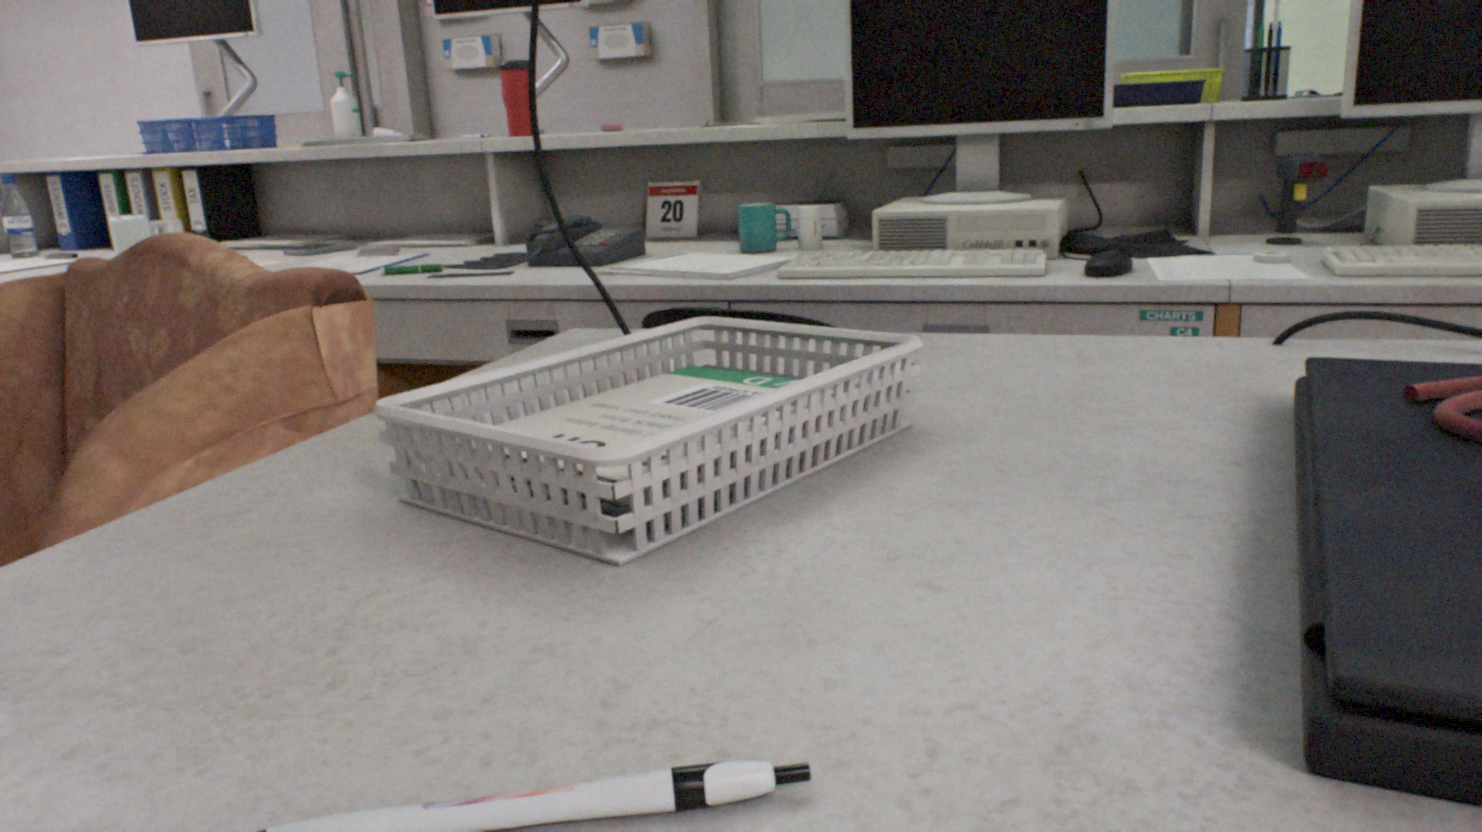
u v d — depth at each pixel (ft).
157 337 2.916
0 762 1.030
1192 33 12.452
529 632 1.240
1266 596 1.237
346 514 1.659
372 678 1.153
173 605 1.362
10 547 3.396
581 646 1.201
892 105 6.815
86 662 1.222
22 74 22.182
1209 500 1.537
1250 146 7.417
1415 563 1.078
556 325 6.462
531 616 1.281
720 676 1.121
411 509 1.667
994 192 6.793
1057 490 1.608
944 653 1.145
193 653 1.231
